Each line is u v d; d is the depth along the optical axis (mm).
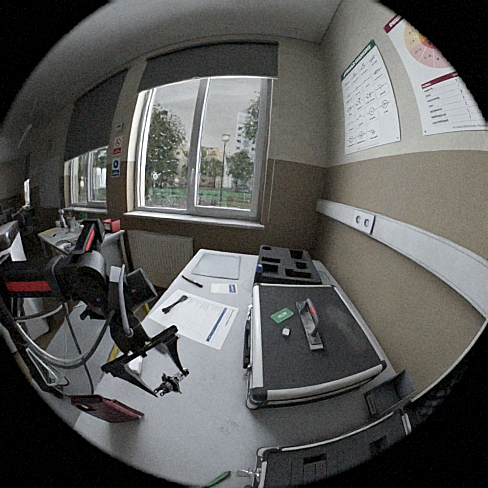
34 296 65
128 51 641
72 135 1108
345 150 811
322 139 1070
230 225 1276
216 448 83
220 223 1278
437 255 196
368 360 194
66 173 1342
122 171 1256
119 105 1039
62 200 1428
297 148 1115
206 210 1414
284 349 271
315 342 272
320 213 1240
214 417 171
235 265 931
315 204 1225
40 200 1497
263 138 1205
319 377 190
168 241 1304
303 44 750
